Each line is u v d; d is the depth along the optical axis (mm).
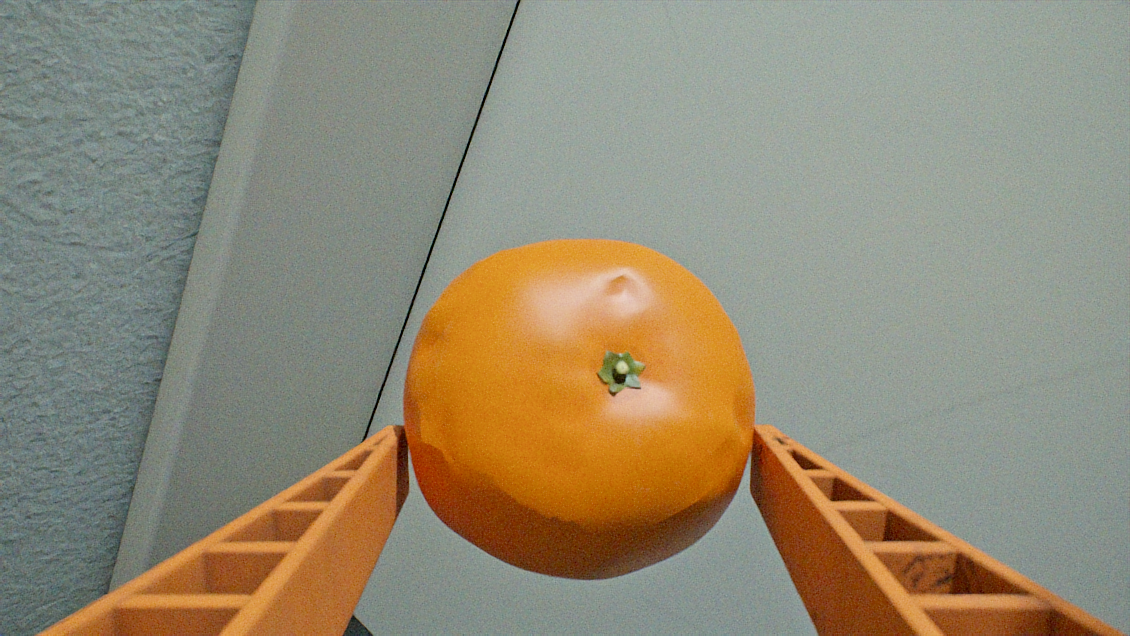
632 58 278
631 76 279
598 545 154
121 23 222
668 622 286
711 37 262
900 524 127
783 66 250
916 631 92
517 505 151
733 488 162
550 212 301
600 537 153
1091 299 211
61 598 305
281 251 277
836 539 120
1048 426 218
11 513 272
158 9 228
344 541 131
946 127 226
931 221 230
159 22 230
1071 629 95
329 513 128
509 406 152
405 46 272
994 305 223
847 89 240
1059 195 213
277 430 318
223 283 266
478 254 321
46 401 261
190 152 256
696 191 269
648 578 289
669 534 158
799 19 246
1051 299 215
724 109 261
